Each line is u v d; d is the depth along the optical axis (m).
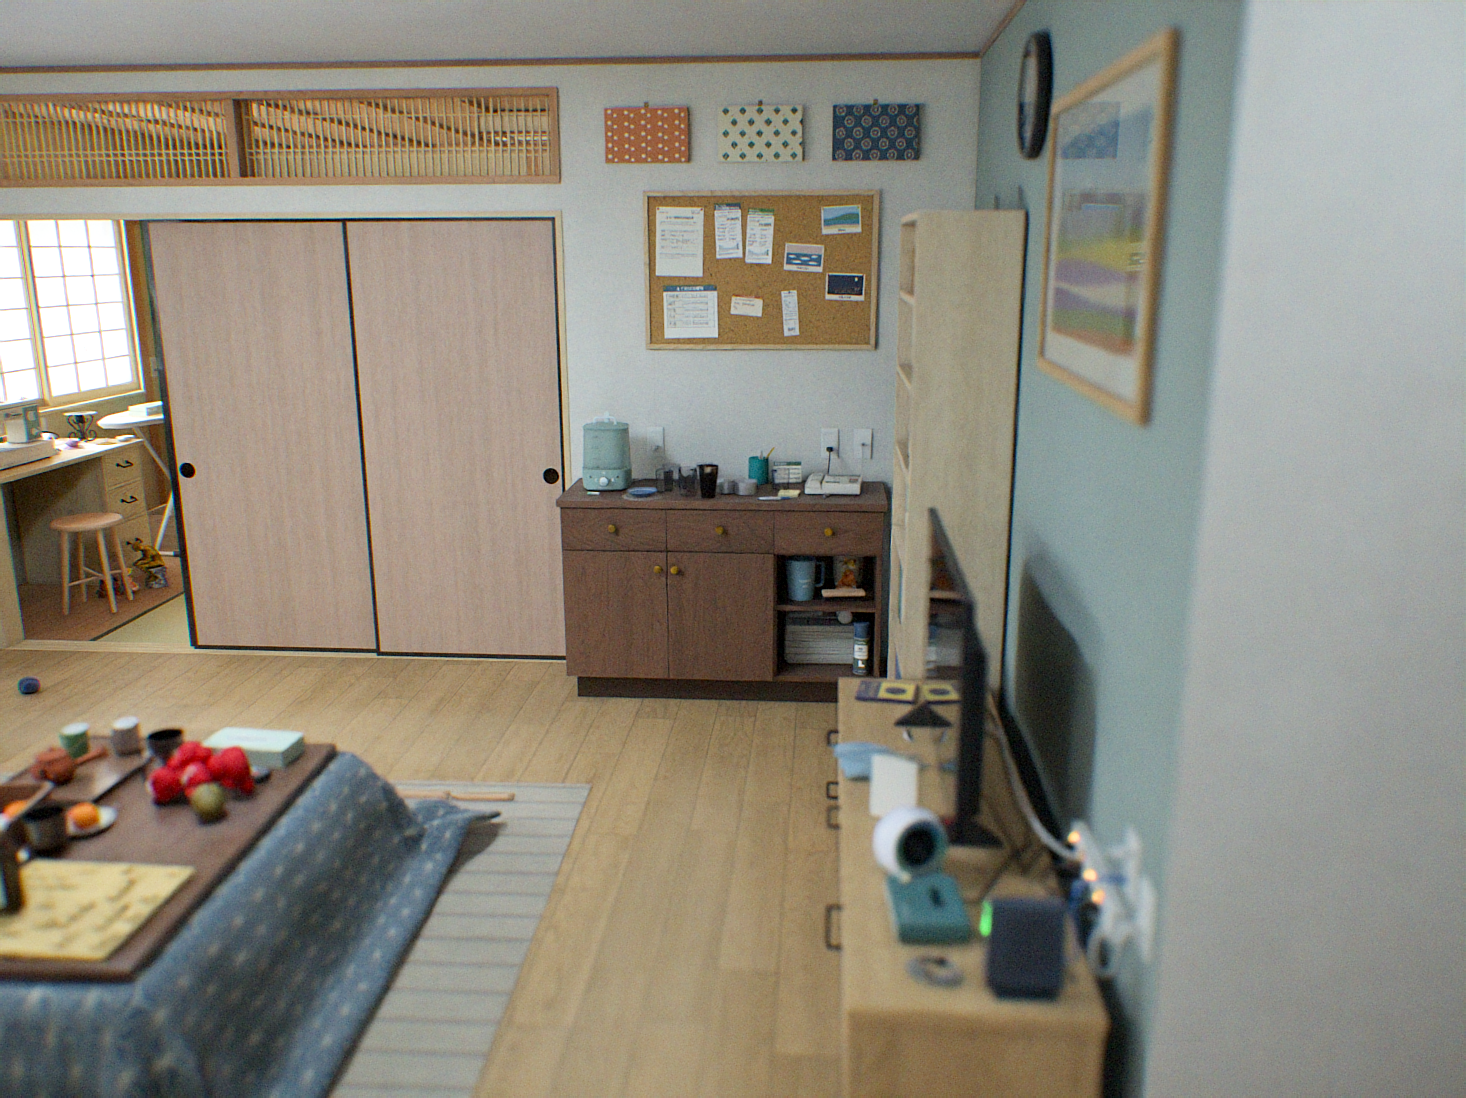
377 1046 2.605
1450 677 1.750
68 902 2.399
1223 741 1.800
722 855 3.430
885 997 2.057
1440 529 1.699
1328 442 1.682
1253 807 1.822
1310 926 1.862
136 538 6.369
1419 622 1.734
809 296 4.591
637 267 4.627
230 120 4.604
